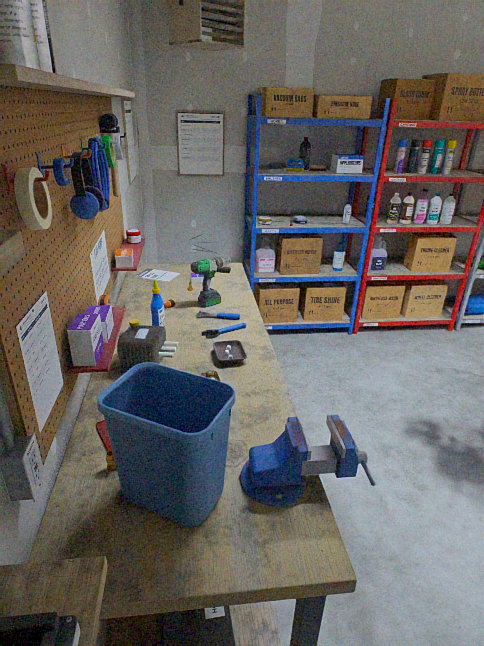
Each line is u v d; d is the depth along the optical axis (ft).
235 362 5.295
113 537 3.122
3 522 2.616
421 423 8.922
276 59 10.315
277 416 4.391
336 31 10.195
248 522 3.263
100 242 5.380
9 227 2.647
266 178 10.101
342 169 10.573
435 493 7.295
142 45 9.877
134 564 2.943
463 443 8.415
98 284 5.184
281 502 3.391
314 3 9.891
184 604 2.787
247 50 10.162
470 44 10.651
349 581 2.885
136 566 2.931
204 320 6.307
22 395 2.769
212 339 5.801
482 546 6.425
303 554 3.041
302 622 3.166
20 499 2.722
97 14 6.064
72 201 3.868
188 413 3.447
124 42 8.837
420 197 11.740
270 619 4.861
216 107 10.637
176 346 5.242
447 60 10.755
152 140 10.810
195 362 5.272
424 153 10.573
